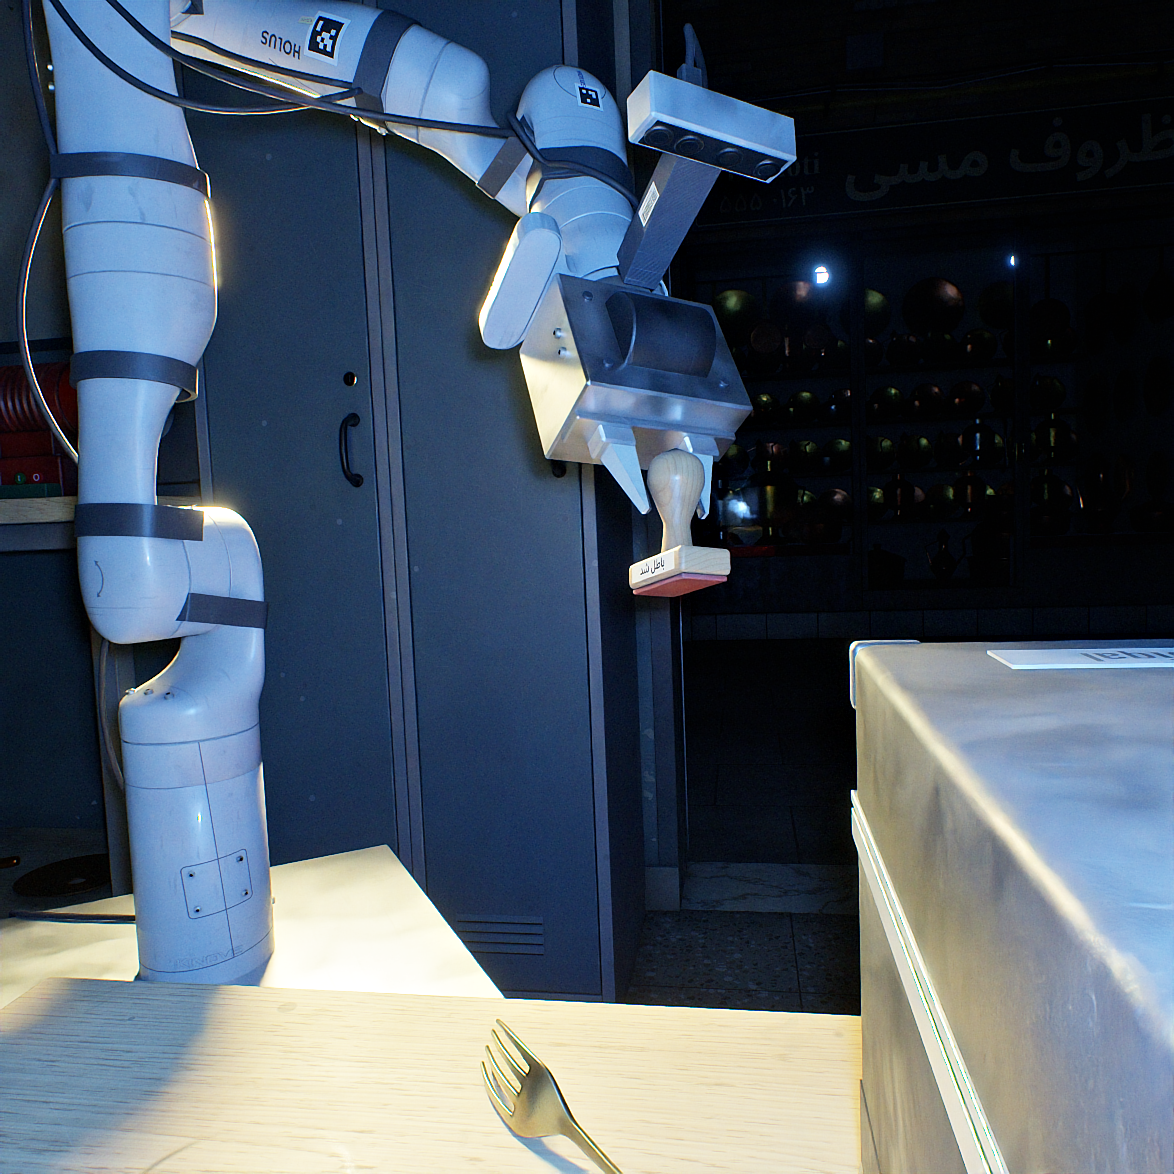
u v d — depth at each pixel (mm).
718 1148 350
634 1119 369
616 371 489
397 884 791
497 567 1342
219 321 1379
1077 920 101
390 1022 447
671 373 508
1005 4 4963
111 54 566
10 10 1889
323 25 610
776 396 7462
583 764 1346
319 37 611
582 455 524
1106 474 5360
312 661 1402
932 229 5157
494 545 1340
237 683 636
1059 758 156
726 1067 400
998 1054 132
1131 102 4861
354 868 831
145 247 579
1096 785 141
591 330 500
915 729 192
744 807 2425
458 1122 371
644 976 1563
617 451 492
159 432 600
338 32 606
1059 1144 106
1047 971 109
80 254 578
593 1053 415
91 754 2007
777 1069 398
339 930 706
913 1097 204
